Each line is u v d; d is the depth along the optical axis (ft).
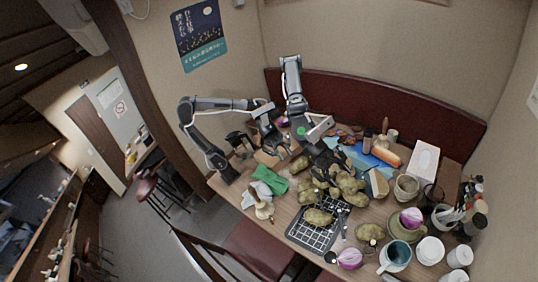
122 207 4.782
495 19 1.141
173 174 5.771
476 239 1.950
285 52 3.925
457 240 1.898
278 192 2.315
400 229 1.908
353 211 2.179
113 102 1.569
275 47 3.871
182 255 3.983
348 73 3.786
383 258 1.651
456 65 2.431
